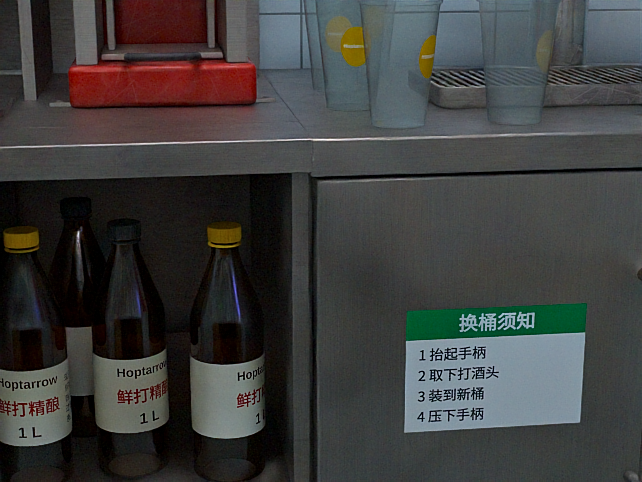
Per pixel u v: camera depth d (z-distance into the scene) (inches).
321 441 50.76
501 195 49.03
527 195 49.18
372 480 51.56
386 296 49.48
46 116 52.54
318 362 49.86
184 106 55.40
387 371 50.35
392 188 48.32
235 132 48.38
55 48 67.61
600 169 49.64
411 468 51.66
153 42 61.97
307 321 50.12
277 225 55.04
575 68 62.19
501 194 49.02
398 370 50.40
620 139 48.69
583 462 52.74
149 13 61.56
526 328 50.69
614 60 73.16
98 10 56.82
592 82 57.26
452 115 52.64
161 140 46.60
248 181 70.97
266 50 70.12
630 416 52.47
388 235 48.81
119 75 54.41
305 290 49.76
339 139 47.13
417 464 51.65
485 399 51.28
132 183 70.06
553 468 52.61
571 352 51.27
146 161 46.28
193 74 54.85
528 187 49.10
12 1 66.64
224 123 50.71
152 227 70.90
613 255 50.39
